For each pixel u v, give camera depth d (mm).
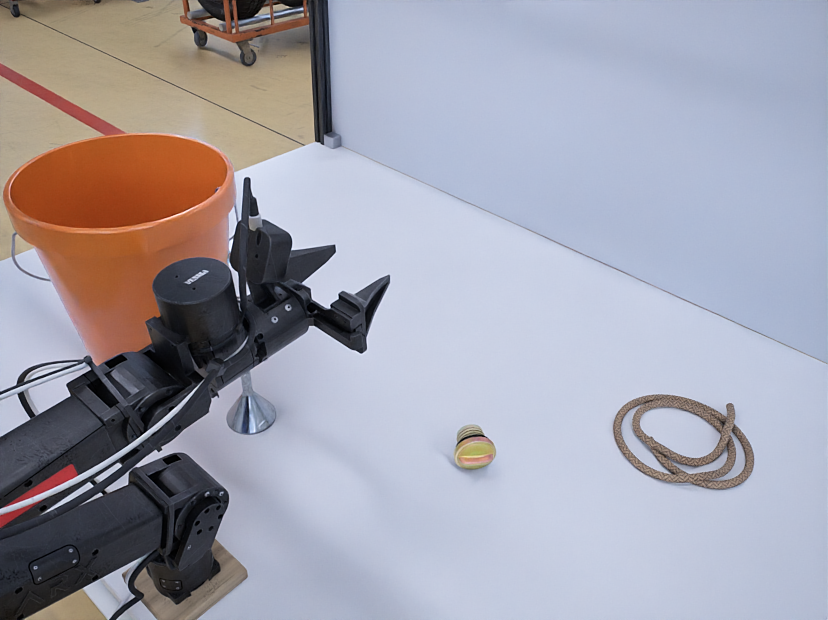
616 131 1127
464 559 769
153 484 636
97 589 1226
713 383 1018
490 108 1272
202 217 805
